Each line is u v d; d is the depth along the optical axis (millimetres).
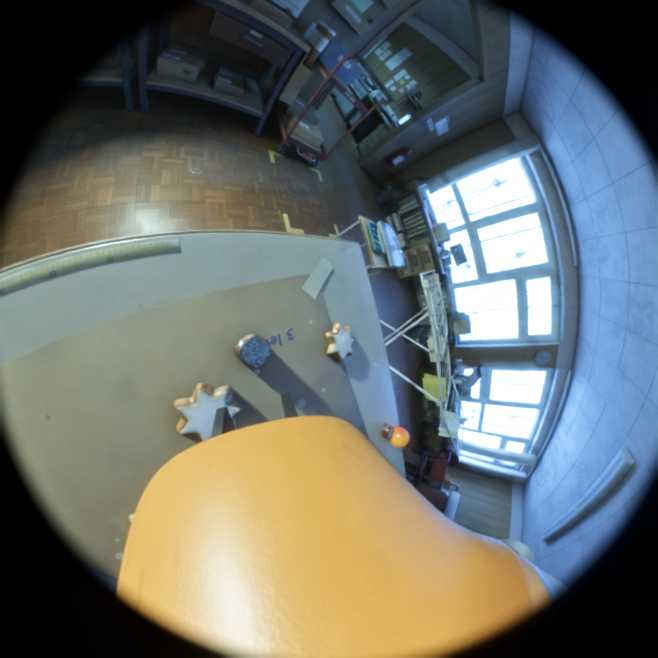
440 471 1346
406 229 2668
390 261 918
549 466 990
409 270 2181
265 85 604
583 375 827
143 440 57
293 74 404
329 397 194
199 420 86
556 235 1007
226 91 407
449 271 2301
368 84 1448
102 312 51
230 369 118
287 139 814
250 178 798
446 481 1381
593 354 692
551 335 1367
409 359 2382
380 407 284
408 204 2457
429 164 1900
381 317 1805
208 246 112
